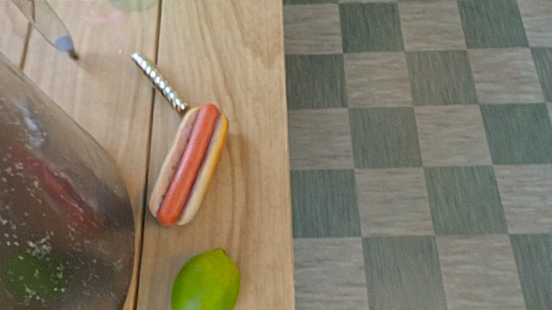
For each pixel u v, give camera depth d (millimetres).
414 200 1308
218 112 406
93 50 470
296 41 1519
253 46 472
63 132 284
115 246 328
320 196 1313
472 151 1366
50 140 253
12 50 469
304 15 1560
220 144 399
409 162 1353
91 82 455
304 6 1574
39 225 221
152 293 378
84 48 470
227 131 407
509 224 1282
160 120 439
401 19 1552
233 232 397
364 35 1528
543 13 1558
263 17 486
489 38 1521
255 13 488
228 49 470
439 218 1288
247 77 458
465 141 1379
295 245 1259
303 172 1341
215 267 337
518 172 1340
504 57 1492
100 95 450
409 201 1307
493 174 1338
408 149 1369
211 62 464
